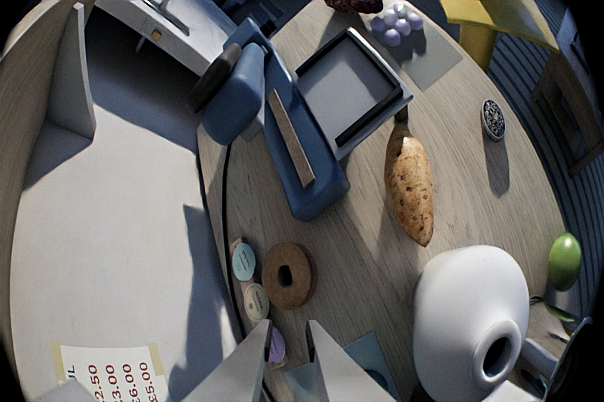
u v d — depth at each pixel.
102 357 0.115
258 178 0.332
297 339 0.252
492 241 0.151
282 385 0.248
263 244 0.305
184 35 0.341
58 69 0.100
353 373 0.064
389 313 0.203
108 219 0.205
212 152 0.412
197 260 0.328
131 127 0.305
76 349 0.089
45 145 0.117
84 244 0.155
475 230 0.165
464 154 0.183
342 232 0.249
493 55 0.658
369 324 0.212
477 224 0.165
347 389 0.055
